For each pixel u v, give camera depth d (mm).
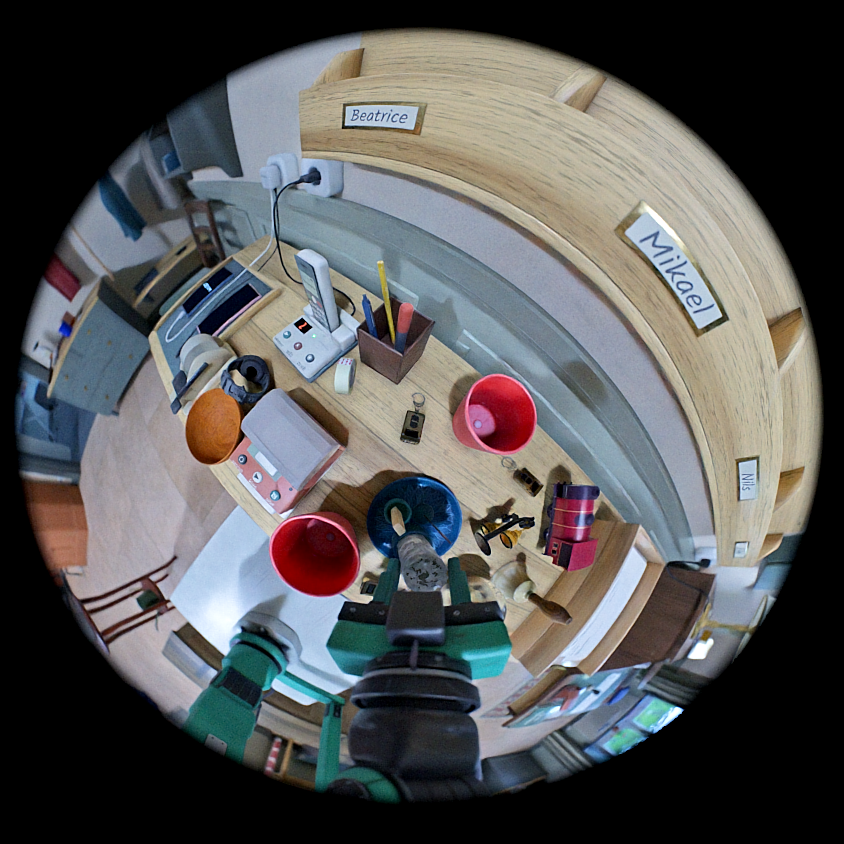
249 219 416
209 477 896
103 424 661
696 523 200
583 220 78
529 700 264
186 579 267
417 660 67
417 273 319
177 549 709
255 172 214
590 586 244
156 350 281
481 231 196
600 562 267
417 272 317
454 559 194
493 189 95
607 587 213
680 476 207
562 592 283
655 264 63
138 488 710
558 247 106
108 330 409
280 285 367
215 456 256
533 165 64
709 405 80
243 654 164
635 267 77
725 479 79
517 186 84
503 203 101
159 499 757
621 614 239
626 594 249
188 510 809
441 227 220
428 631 81
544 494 357
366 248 328
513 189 87
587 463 400
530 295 231
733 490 69
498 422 355
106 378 527
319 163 158
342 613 108
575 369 252
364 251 338
